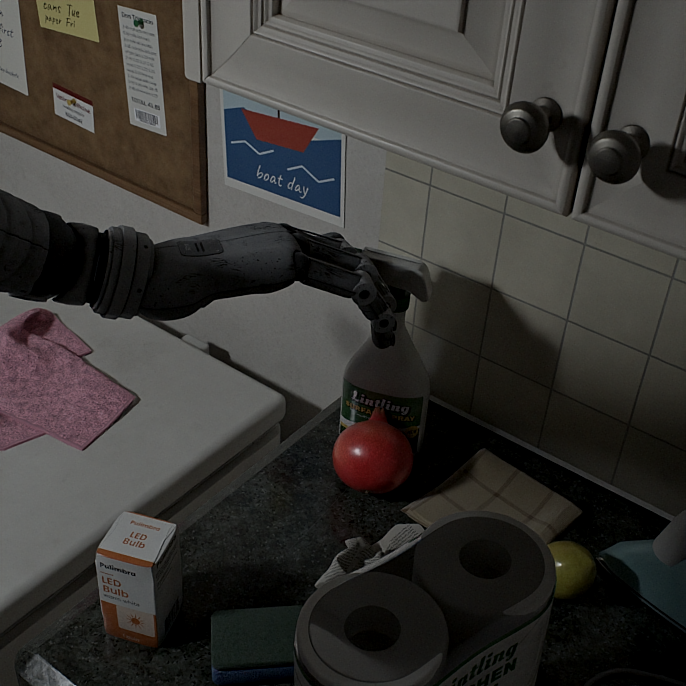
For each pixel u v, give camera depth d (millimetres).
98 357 1432
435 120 691
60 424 1296
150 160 1440
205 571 1044
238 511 1118
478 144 679
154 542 918
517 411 1220
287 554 1070
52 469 1238
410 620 726
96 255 907
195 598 1014
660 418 1096
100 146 1498
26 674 940
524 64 627
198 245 948
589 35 595
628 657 988
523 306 1143
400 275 1072
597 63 598
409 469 1119
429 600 742
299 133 1247
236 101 1289
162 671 941
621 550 1054
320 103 749
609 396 1125
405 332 1125
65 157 1556
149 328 1499
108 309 903
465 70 669
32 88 1538
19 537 1143
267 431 1408
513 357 1186
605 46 595
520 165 666
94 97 1454
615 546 1061
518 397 1209
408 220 1191
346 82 723
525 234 1097
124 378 1396
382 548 1056
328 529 1104
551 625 1015
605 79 596
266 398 1380
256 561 1059
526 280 1124
